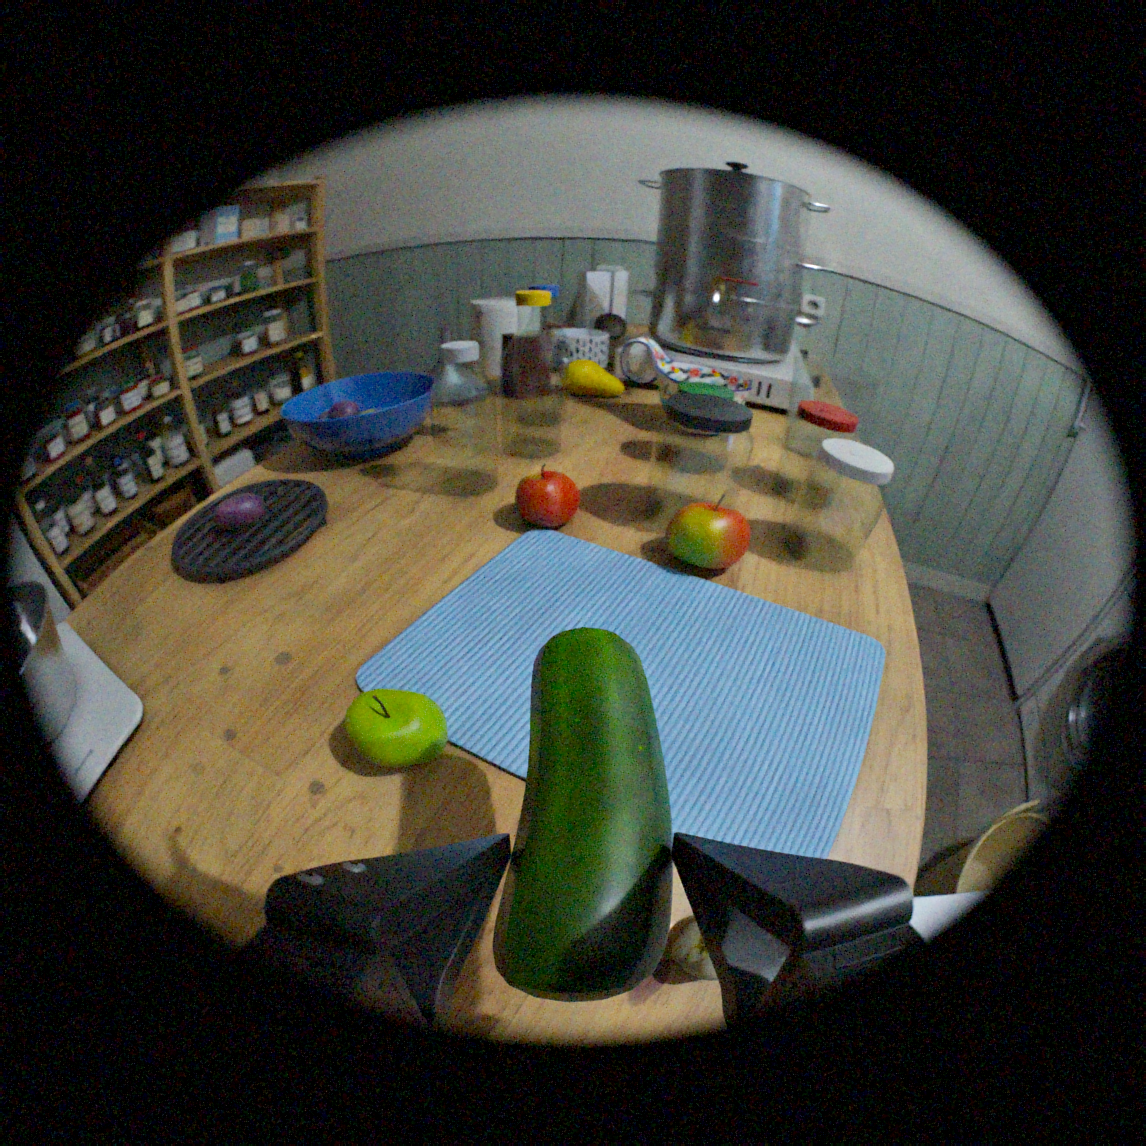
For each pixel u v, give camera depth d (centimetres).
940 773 101.1
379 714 24.1
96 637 30.3
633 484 52.3
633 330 128.7
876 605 38.1
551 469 54.4
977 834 81.3
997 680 126.5
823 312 112.5
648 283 128.8
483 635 34.0
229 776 23.2
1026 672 113.4
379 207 124.7
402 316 160.7
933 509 146.2
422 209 123.7
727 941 7.1
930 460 134.9
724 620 35.9
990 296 84.5
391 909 5.3
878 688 30.3
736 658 32.9
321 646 32.8
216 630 33.1
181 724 25.5
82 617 32.0
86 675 24.9
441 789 24.9
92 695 23.6
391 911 5.3
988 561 148.4
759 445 63.1
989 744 105.8
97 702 23.3
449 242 133.0
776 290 63.0
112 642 30.3
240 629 33.4
